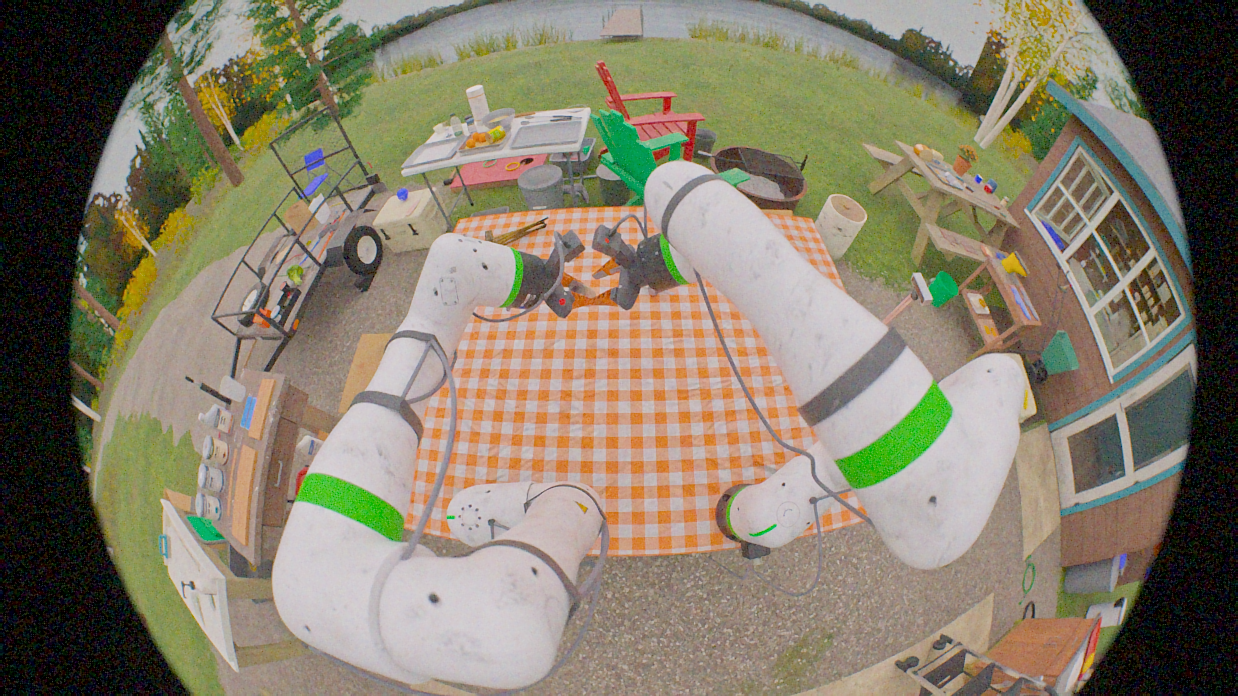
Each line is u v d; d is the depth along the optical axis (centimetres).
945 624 88.2
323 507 17.5
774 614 112.4
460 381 88.0
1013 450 15.5
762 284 28.0
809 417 25.3
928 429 17.4
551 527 31.7
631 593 120.8
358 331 184.9
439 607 13.9
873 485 20.0
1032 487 117.1
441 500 71.5
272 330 136.1
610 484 75.8
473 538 48.1
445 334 44.6
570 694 93.1
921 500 16.6
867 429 20.3
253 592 42.9
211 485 46.9
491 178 252.3
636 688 96.0
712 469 77.5
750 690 92.1
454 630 12.9
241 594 36.0
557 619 17.5
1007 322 196.9
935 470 16.3
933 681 56.5
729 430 82.3
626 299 55.9
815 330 24.2
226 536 44.3
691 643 107.9
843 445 22.2
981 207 166.8
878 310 195.8
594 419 83.7
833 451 23.7
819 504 50.5
